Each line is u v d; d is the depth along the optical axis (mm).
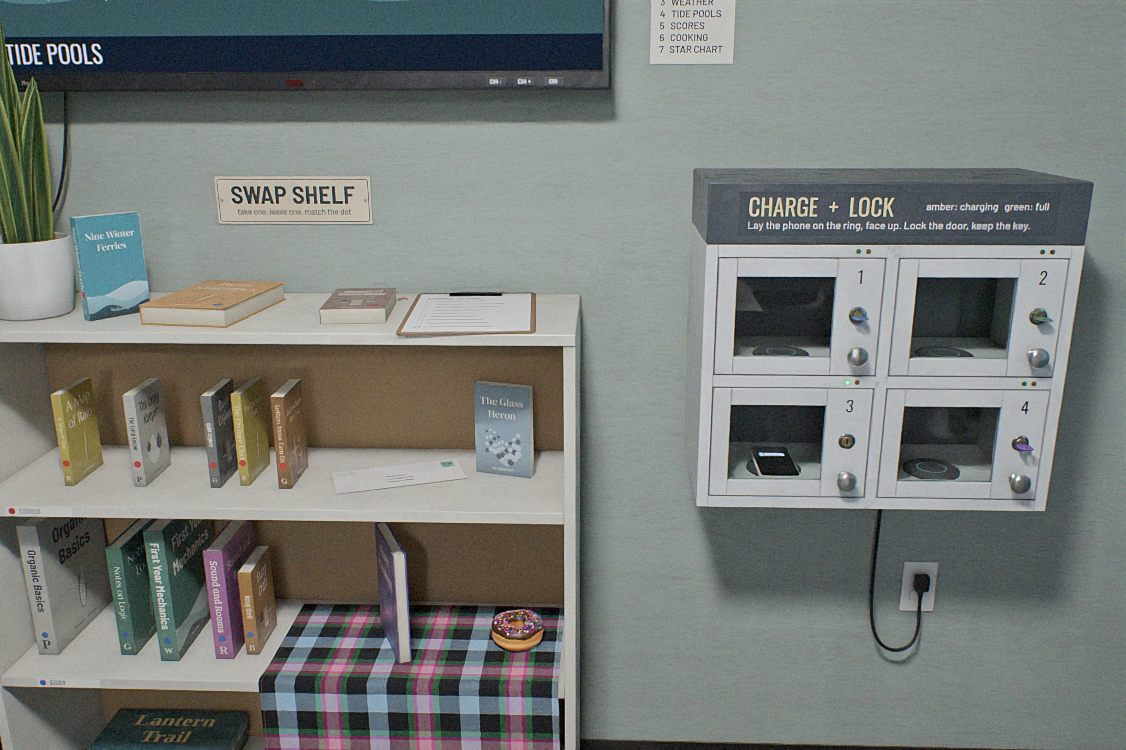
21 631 1860
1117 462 1917
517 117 1776
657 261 1841
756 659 2078
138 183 1840
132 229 1681
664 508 1986
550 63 1650
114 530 2038
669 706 2121
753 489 1664
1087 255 1804
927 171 1697
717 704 2114
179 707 2158
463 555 2021
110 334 1584
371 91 1773
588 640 2082
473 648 1878
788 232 1535
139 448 1747
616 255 1841
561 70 1652
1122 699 2069
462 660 1839
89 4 1653
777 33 1715
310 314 1701
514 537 2004
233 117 1797
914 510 1965
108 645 1894
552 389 1908
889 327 1573
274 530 2022
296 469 1787
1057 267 1534
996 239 1525
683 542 2007
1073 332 1847
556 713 1761
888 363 1590
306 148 1808
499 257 1851
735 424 1917
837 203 1519
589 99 1761
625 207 1814
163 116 1802
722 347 1594
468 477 1807
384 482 1782
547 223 1829
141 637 1879
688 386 1847
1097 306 1830
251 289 1746
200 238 1865
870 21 1703
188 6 1648
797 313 1848
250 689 1781
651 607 2053
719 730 2133
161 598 1803
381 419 1941
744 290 1840
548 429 1933
